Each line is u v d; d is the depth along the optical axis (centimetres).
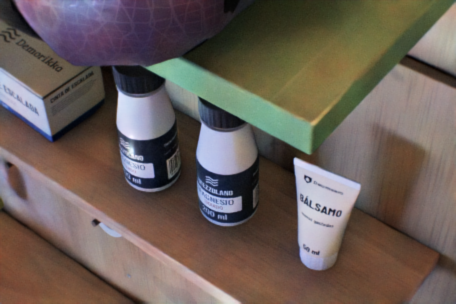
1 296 130.4
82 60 32.1
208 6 28.9
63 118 83.3
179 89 84.2
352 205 66.1
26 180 126.9
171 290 117.1
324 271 72.4
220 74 34.2
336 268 72.6
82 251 130.2
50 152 83.1
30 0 30.1
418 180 69.4
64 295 130.2
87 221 121.4
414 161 68.3
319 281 71.8
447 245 72.2
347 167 74.4
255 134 80.5
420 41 61.9
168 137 74.6
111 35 29.4
